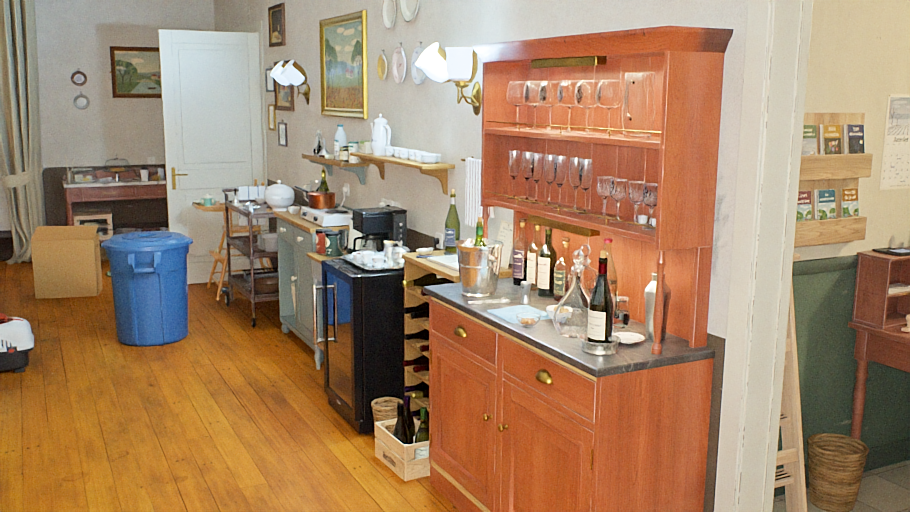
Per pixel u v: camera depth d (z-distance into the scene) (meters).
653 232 2.838
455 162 4.504
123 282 5.917
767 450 2.837
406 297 4.386
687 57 2.647
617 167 3.227
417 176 4.951
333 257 5.241
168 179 7.707
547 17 3.629
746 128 2.661
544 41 3.167
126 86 9.264
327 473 4.028
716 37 2.656
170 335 6.062
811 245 3.651
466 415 3.533
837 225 3.621
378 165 5.368
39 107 8.899
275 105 7.469
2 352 5.342
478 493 3.487
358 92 5.676
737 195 2.716
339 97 6.018
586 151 3.396
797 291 3.680
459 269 3.586
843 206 3.660
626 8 3.159
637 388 2.737
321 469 4.071
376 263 4.444
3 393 5.053
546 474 3.001
